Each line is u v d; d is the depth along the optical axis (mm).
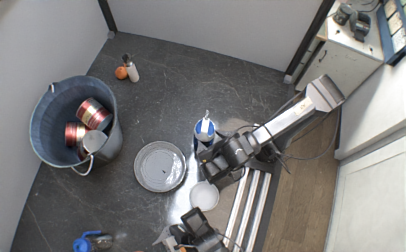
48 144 744
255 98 1007
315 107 502
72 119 886
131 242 781
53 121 795
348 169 1652
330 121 1976
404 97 1098
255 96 1011
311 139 1908
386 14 1313
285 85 1037
